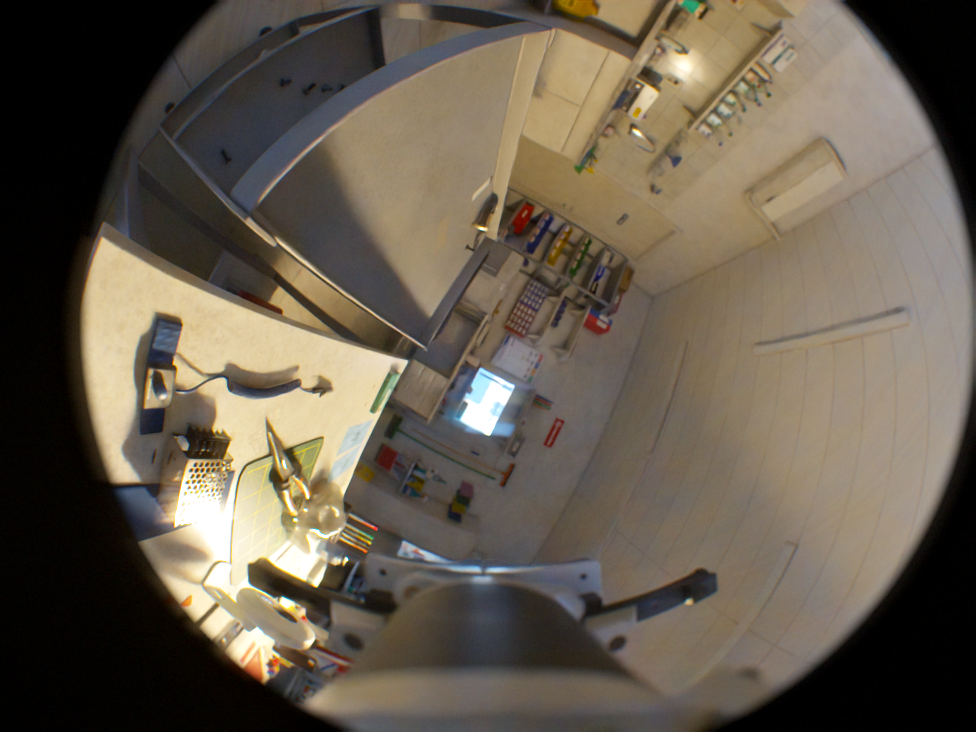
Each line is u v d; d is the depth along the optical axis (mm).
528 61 244
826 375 788
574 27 787
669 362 2421
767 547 589
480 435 2517
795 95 561
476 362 2302
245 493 134
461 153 317
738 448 1184
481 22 195
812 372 894
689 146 1402
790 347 1099
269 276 562
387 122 158
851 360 643
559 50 841
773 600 328
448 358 2622
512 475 2487
